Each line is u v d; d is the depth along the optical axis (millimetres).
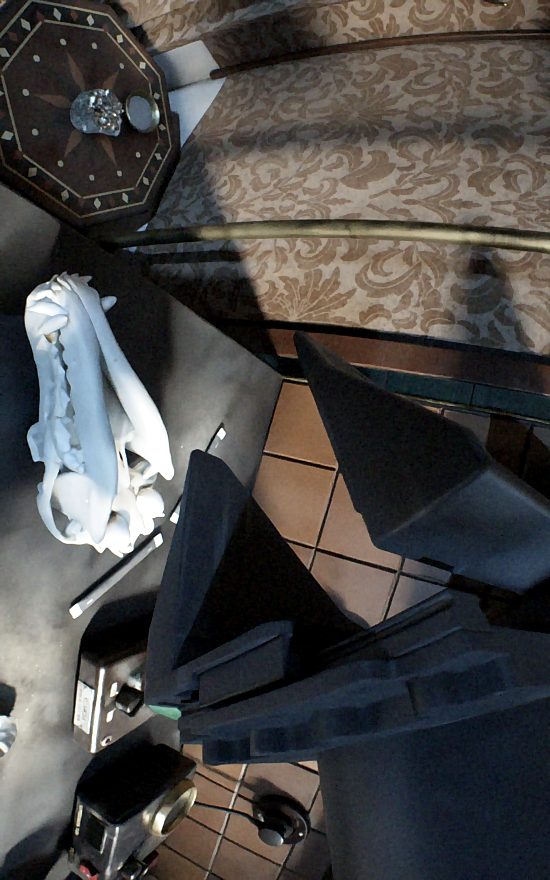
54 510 265
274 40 640
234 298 613
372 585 449
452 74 538
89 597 301
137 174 620
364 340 514
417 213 525
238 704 65
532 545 65
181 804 377
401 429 64
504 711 60
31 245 204
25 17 349
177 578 108
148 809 324
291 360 553
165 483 373
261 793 446
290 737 70
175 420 366
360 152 573
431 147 528
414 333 502
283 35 624
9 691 243
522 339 450
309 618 124
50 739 282
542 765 52
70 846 295
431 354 479
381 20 547
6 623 238
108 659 295
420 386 483
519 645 54
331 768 68
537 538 63
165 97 605
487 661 51
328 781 67
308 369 99
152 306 307
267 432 534
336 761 67
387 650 55
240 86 719
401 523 56
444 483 53
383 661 53
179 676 84
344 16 555
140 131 568
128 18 537
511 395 441
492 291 471
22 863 251
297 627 70
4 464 224
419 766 56
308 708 59
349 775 63
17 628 247
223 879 438
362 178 563
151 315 309
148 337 312
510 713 60
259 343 570
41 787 273
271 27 608
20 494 238
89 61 456
